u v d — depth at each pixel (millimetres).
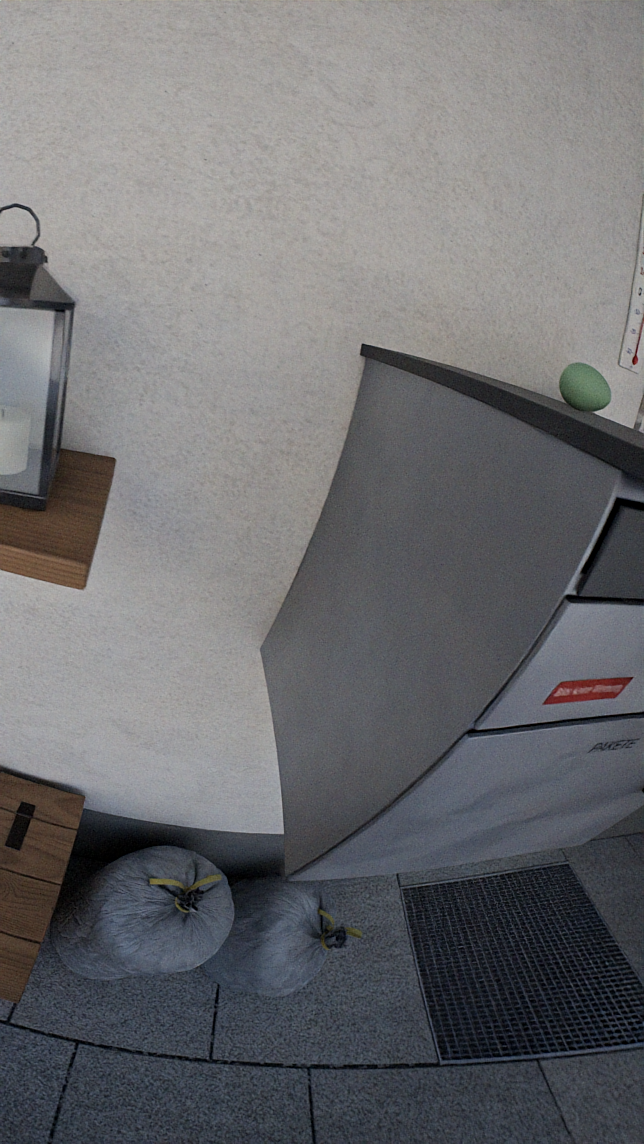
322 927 332
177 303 377
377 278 297
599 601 61
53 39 330
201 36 282
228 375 379
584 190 142
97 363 422
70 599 519
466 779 101
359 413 323
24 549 280
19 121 371
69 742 614
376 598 238
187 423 407
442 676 139
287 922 357
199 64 294
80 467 413
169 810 602
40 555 275
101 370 422
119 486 452
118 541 471
